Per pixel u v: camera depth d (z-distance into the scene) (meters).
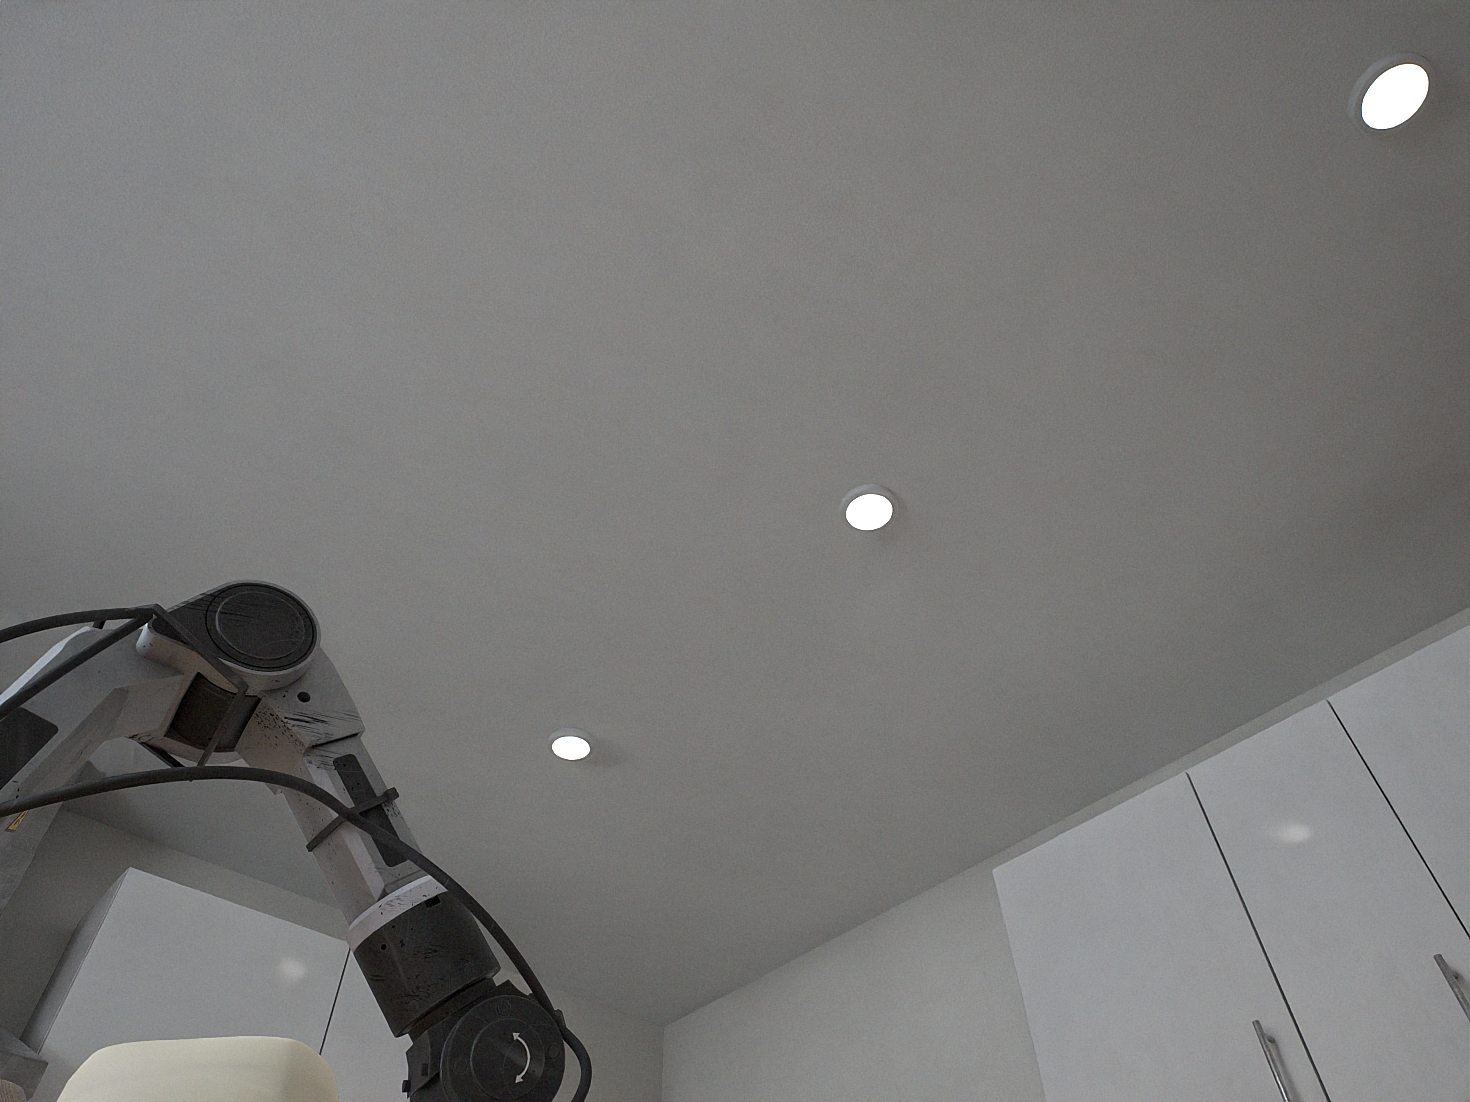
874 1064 2.650
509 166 1.457
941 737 2.360
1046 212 1.516
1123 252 1.561
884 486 1.860
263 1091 0.260
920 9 1.329
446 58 1.359
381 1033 2.384
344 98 1.391
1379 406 1.759
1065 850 2.159
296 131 1.420
